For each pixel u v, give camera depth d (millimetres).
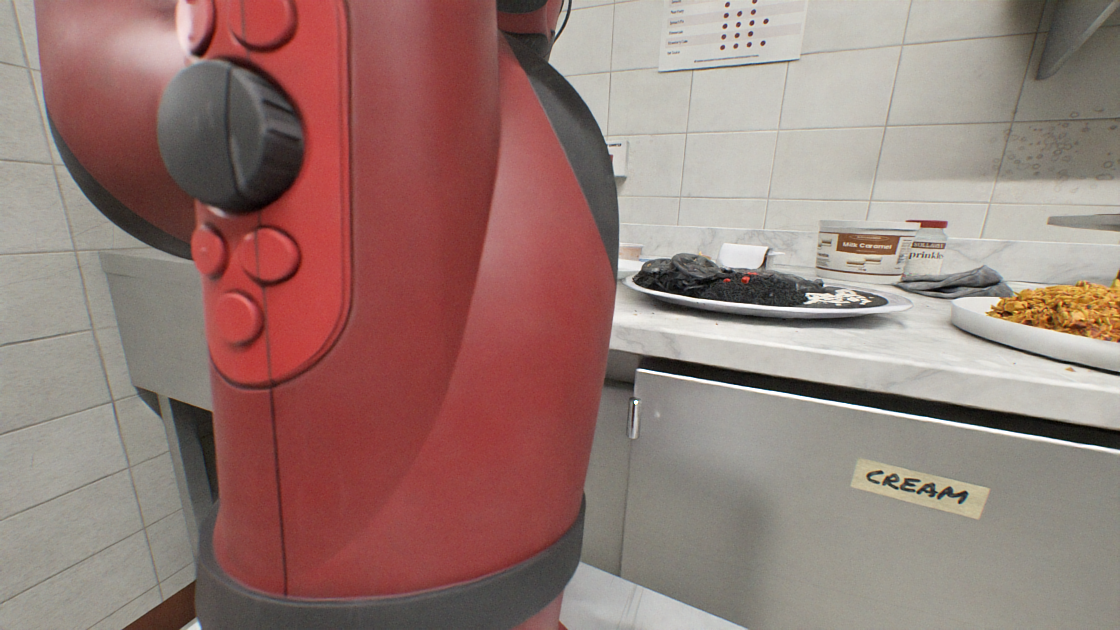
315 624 105
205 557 119
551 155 145
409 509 111
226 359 101
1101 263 745
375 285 100
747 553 386
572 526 151
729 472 376
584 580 322
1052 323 343
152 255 712
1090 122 727
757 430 358
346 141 94
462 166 111
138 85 173
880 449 325
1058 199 762
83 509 781
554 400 133
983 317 359
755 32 878
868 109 838
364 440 104
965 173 803
